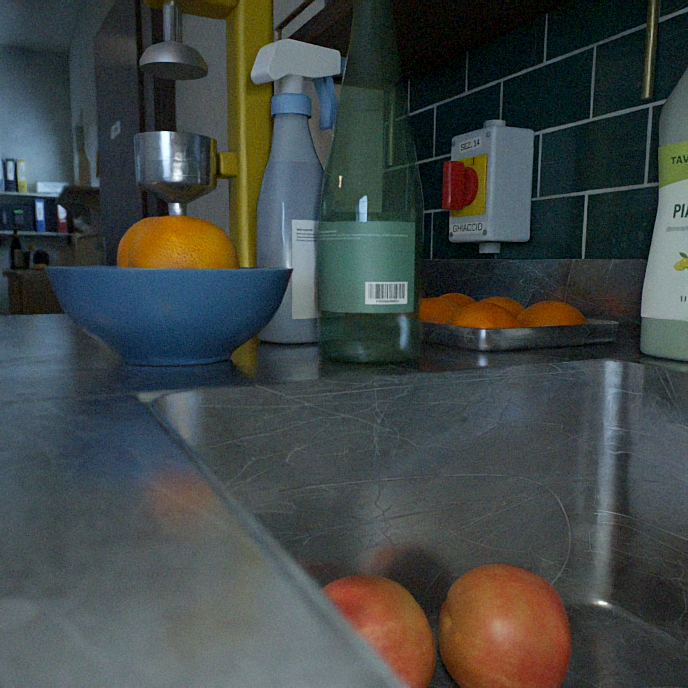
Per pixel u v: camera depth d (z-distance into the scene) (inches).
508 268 32.60
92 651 5.12
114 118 125.25
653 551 19.98
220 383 16.25
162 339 17.69
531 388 19.82
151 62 30.00
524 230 31.21
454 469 18.94
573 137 28.88
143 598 5.91
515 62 31.99
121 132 120.58
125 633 5.36
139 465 9.72
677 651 19.14
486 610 15.73
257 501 16.46
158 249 17.21
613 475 20.85
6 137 267.21
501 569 16.72
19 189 261.07
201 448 15.67
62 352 21.46
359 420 17.44
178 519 7.71
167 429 11.93
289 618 5.60
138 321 17.18
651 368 19.72
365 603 15.26
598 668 18.28
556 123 29.75
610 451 20.81
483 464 19.37
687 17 23.88
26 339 24.84
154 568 6.48
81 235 154.91
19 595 5.97
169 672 4.86
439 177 38.12
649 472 19.96
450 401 18.62
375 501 17.93
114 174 128.28
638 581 20.53
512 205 30.75
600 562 21.31
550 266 30.02
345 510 17.56
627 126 26.34
